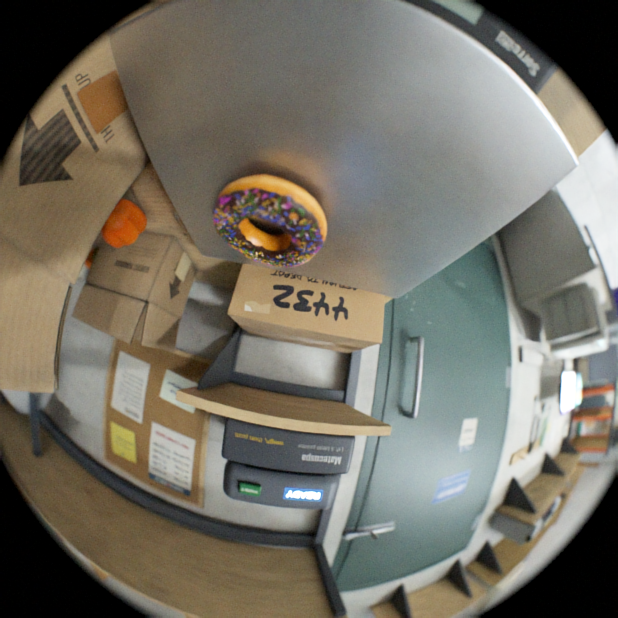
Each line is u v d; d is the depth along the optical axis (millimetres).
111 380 404
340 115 79
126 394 406
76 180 62
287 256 184
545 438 617
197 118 79
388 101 64
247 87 63
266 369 522
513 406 628
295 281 332
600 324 270
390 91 58
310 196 133
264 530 368
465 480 492
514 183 75
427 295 678
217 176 131
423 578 292
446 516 433
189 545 224
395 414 540
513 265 815
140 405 410
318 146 102
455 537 390
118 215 181
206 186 141
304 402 403
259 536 330
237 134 95
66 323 400
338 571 324
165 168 117
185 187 141
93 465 264
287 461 237
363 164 110
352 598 251
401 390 564
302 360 545
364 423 269
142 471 344
